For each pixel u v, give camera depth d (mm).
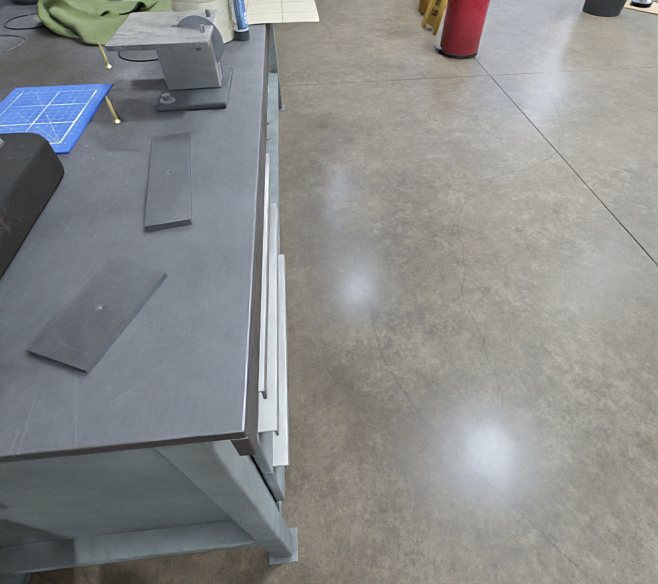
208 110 498
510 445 1090
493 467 1052
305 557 925
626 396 1181
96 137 456
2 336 275
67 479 497
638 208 1765
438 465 1057
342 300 1433
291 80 2711
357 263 1555
